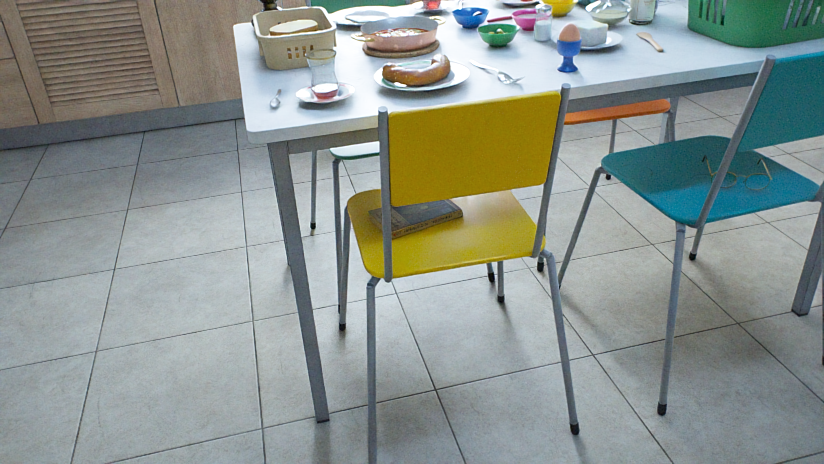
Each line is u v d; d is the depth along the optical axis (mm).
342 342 1850
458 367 1742
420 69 1333
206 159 2938
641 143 2855
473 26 1694
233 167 2854
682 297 1946
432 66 1336
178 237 2379
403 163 1127
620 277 2044
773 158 2673
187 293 2085
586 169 2674
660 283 2008
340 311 1843
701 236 2033
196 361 1814
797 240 2168
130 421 1640
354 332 1884
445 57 1370
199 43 3055
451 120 1089
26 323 1996
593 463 1466
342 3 2033
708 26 1514
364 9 1861
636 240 2215
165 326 1950
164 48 3029
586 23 1500
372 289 1327
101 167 2919
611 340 1803
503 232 1433
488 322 1892
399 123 1070
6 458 1563
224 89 3180
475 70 1412
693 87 1414
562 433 1541
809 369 1677
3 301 2099
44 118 3047
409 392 1675
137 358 1837
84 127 3176
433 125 1088
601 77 1335
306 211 2494
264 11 1745
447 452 1510
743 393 1619
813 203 2361
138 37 2992
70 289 2136
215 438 1580
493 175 1191
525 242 1395
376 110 1243
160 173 2838
